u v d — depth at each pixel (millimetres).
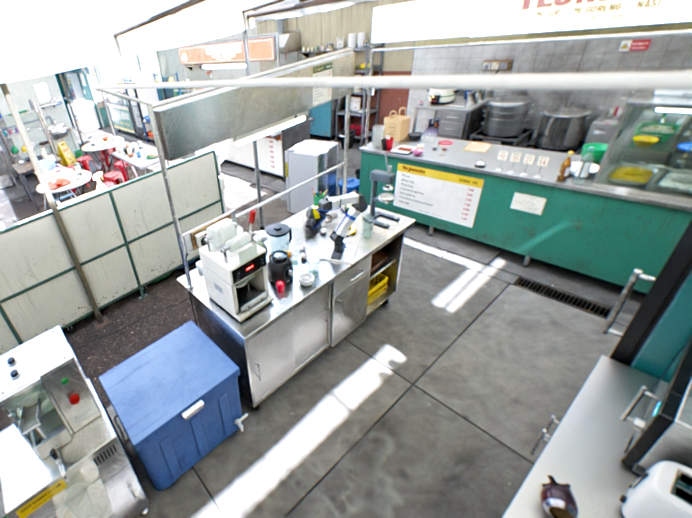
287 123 2388
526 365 2462
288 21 7254
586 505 1138
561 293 2955
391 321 2978
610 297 2825
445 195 3565
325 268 2359
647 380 1430
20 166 6388
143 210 3454
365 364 2674
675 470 1027
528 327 2715
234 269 1914
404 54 5715
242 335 1981
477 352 2607
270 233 2140
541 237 3047
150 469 1963
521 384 2357
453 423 2220
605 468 1211
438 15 3028
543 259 3099
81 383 1634
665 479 1014
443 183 3535
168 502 2106
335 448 2209
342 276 2395
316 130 7067
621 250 2669
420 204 3818
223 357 2170
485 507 1848
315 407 2453
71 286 3296
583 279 3024
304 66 2308
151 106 1830
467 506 1863
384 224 2655
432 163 3528
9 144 8175
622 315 2671
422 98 5756
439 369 2542
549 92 4506
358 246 2506
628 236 2608
